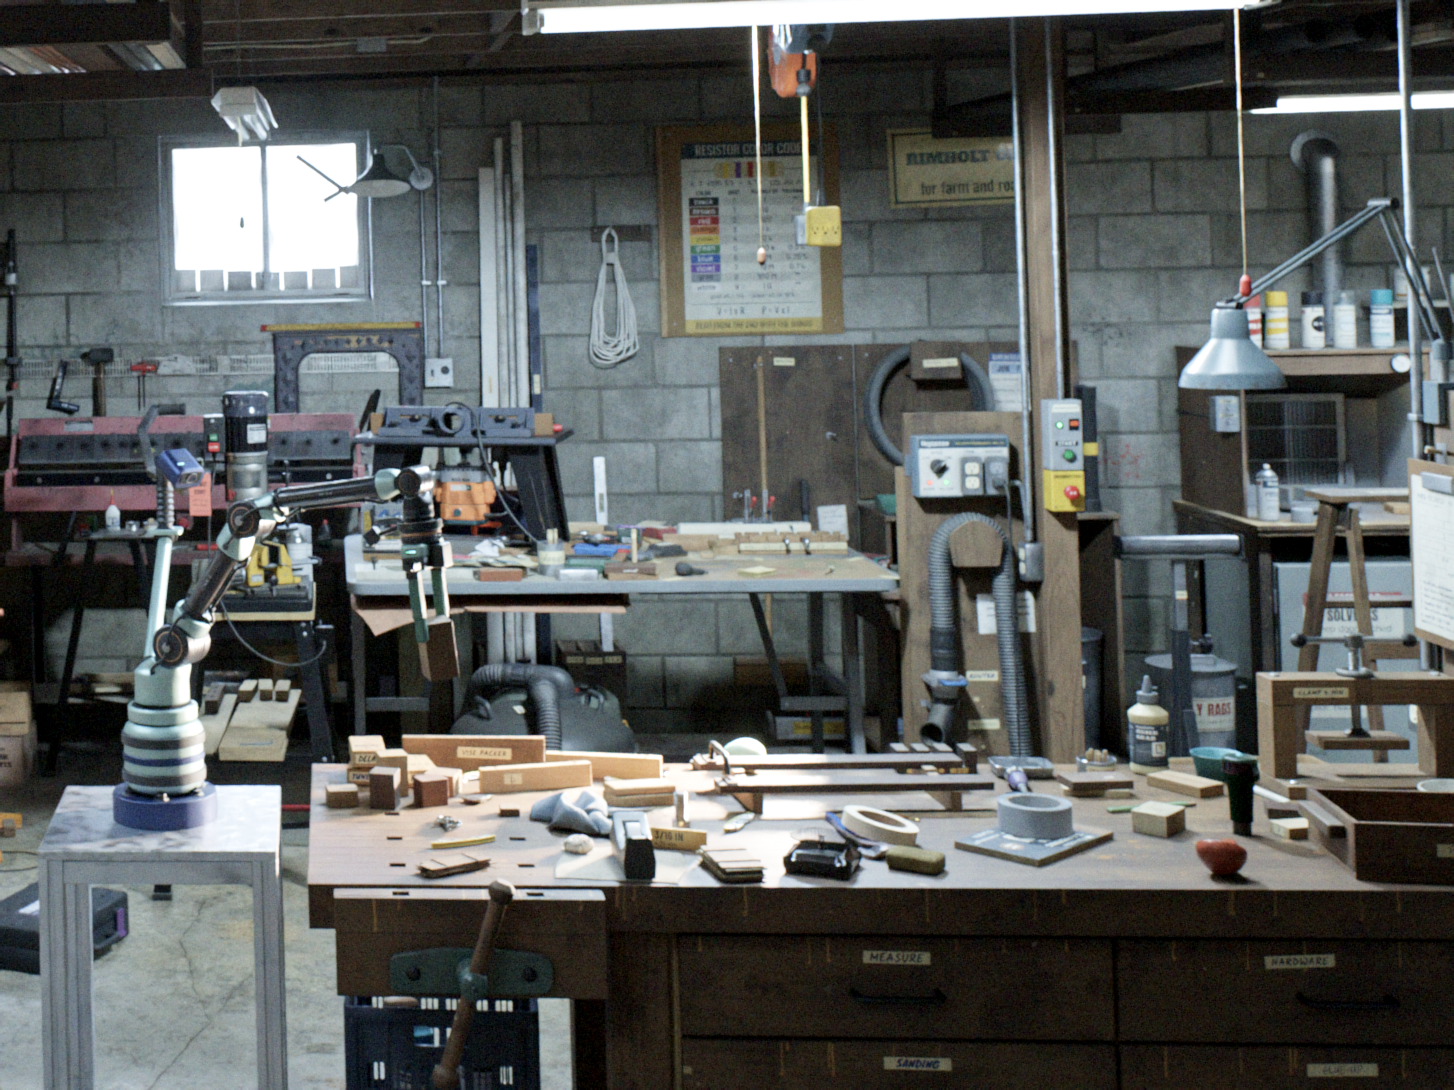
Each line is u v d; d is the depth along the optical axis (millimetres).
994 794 3603
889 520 7402
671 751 7566
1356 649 3579
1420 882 3061
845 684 6230
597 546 6177
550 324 7912
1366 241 7609
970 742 5785
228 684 7573
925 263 7770
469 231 7953
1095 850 3260
